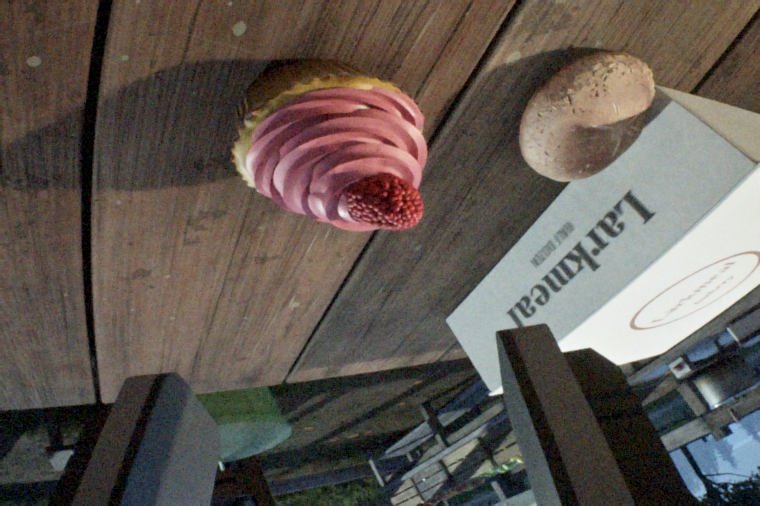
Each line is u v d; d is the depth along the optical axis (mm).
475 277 385
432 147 259
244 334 352
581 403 62
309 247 293
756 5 229
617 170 287
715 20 232
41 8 140
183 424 80
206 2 160
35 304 259
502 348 76
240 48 180
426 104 231
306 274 315
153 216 236
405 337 437
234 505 2237
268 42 181
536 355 71
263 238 275
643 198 274
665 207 263
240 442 1490
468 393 3504
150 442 69
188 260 270
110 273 259
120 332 305
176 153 211
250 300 320
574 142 235
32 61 155
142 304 289
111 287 268
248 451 1573
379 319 394
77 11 146
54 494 63
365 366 464
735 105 303
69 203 213
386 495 6656
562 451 56
